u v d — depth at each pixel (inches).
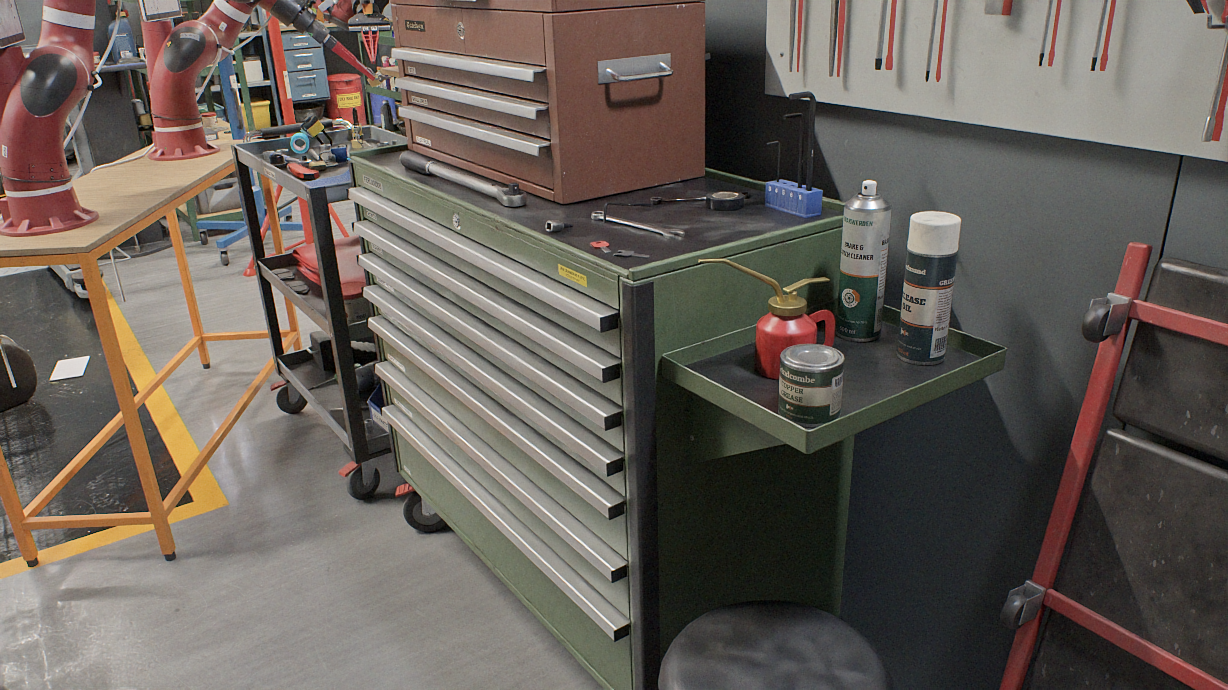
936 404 59.53
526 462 64.22
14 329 148.72
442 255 67.10
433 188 66.94
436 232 64.44
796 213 56.82
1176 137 42.16
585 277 50.70
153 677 74.41
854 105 57.25
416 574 85.90
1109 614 47.82
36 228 80.20
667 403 51.07
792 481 59.87
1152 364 44.90
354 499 98.21
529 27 58.55
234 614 81.40
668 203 60.65
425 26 71.18
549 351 56.87
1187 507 44.17
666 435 51.83
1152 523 45.60
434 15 69.38
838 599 67.65
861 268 50.84
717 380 48.64
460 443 71.00
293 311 128.21
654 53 61.12
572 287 52.27
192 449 109.55
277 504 97.79
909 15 52.27
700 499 55.24
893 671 69.59
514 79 62.02
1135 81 43.02
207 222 186.44
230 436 112.26
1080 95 45.36
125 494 100.63
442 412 74.97
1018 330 53.10
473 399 66.77
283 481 102.10
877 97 55.63
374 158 77.84
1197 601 44.17
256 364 132.20
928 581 64.17
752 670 49.22
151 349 138.79
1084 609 48.54
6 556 90.54
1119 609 47.36
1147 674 46.47
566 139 59.37
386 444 96.17
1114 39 43.31
